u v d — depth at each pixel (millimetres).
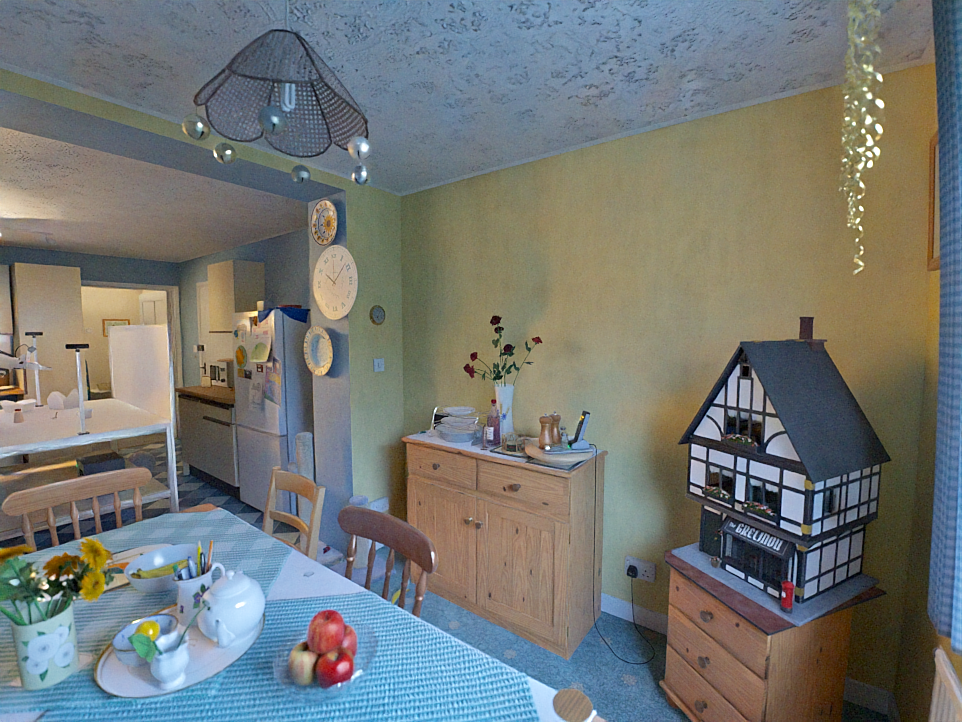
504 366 2155
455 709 779
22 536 2932
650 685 1722
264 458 3253
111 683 817
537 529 1908
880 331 1514
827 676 1314
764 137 1687
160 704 777
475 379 2625
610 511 2163
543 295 2319
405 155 2234
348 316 2612
